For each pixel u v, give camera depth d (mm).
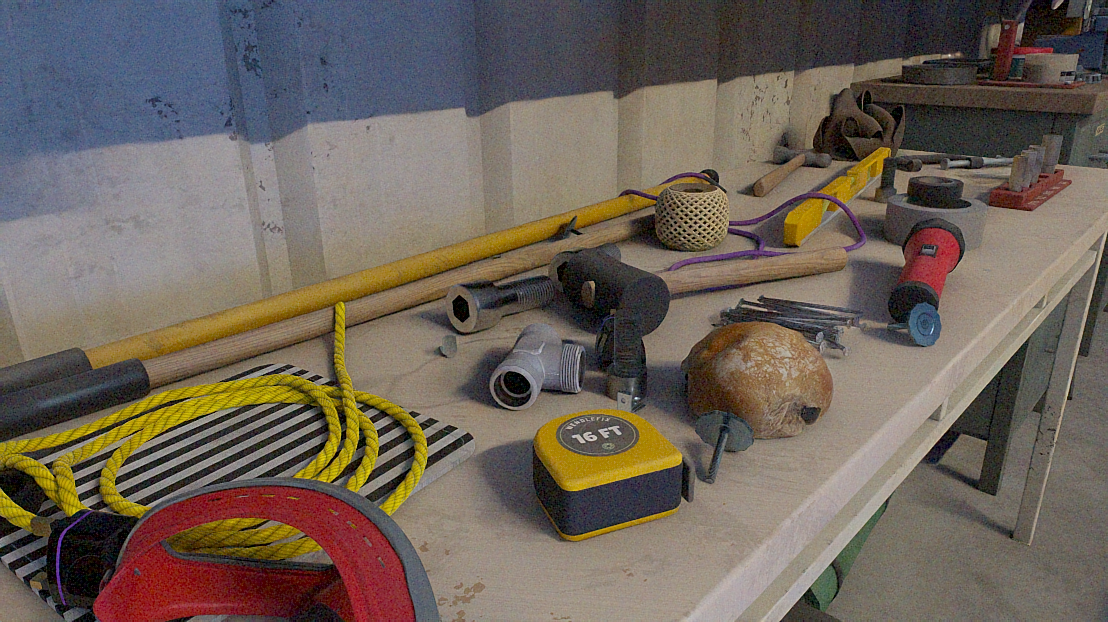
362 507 318
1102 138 1718
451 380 596
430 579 384
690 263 866
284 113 829
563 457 415
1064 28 2157
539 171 1123
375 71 880
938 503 1734
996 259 876
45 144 661
